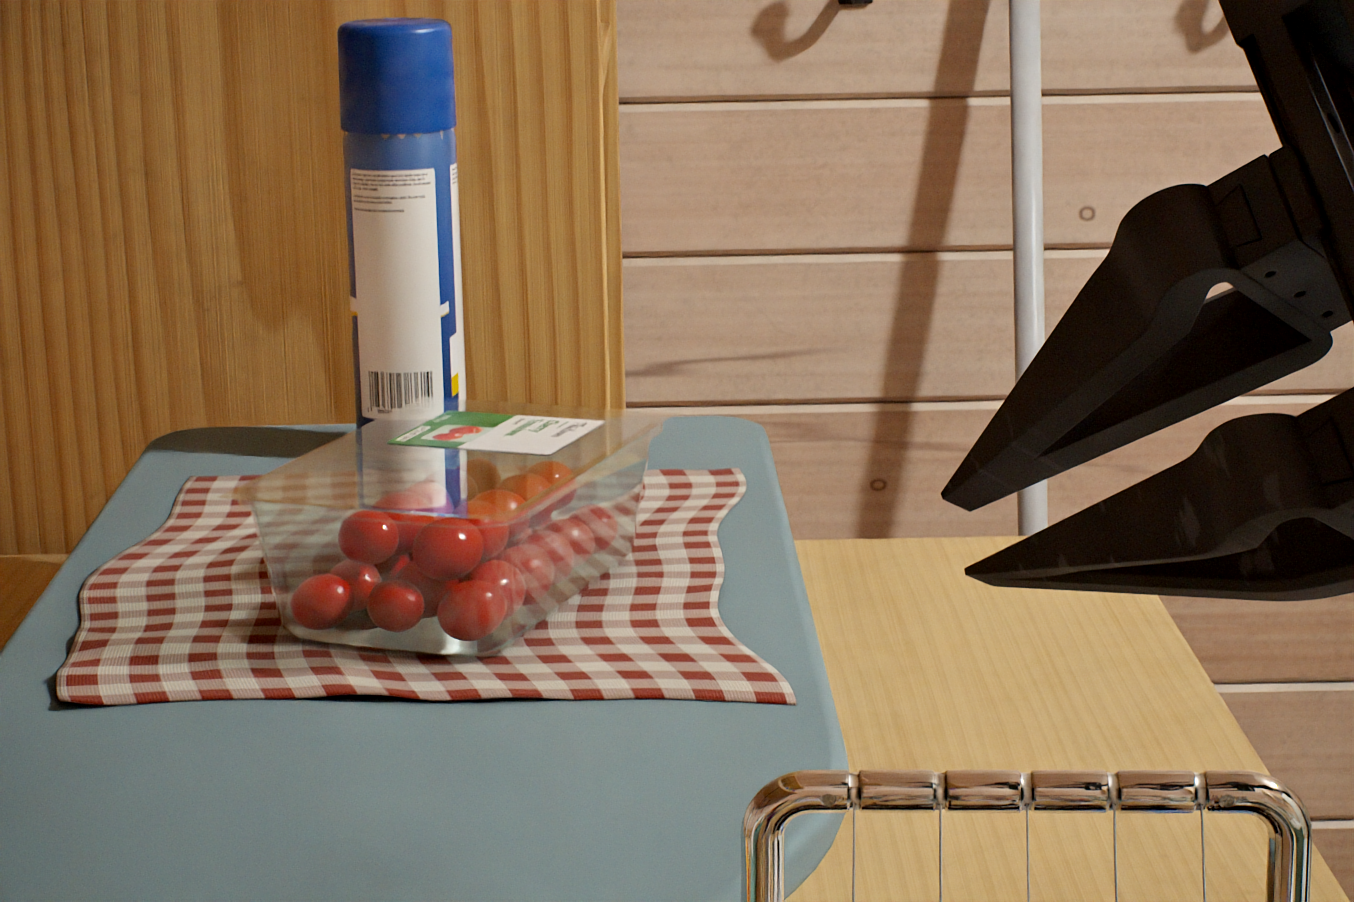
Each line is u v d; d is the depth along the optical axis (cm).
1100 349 49.4
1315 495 45.4
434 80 126.5
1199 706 118.3
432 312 128.8
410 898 78.4
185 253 144.5
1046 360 50.3
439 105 126.9
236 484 126.5
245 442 135.2
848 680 122.6
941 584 137.3
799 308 204.4
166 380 146.2
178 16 141.4
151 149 143.1
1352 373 205.9
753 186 202.1
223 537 117.3
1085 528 48.9
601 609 105.9
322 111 142.7
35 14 141.3
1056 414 50.2
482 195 143.8
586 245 144.5
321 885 79.4
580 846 82.0
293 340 145.7
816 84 200.3
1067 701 119.2
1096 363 49.4
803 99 202.0
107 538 117.8
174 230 144.2
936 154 201.6
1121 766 111.1
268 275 144.8
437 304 128.9
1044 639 128.0
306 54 141.9
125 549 116.0
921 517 208.5
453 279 129.5
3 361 145.8
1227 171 202.1
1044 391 50.2
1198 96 201.0
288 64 142.0
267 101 142.5
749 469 127.9
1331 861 215.7
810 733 91.6
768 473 127.3
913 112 200.8
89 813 85.5
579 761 89.3
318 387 146.3
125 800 86.5
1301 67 48.3
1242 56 200.0
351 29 125.9
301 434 136.7
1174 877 99.7
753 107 200.8
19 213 143.9
